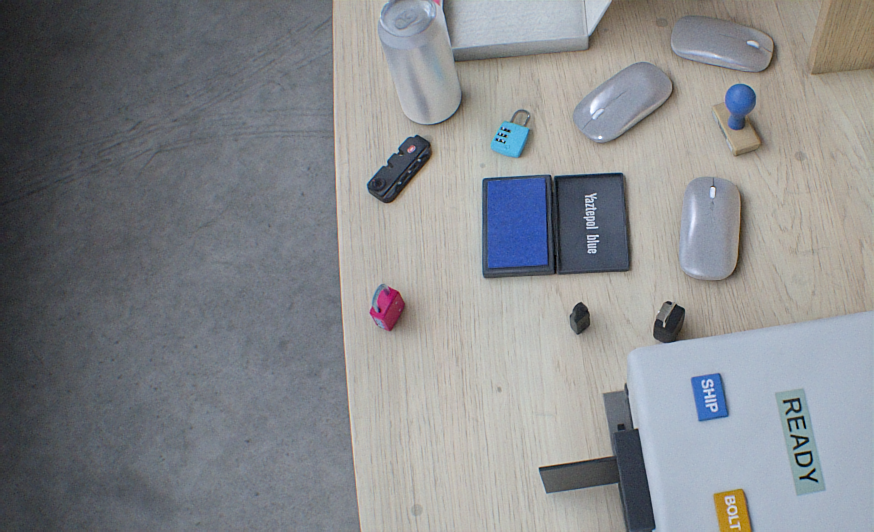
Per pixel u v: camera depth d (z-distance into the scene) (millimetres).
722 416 755
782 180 1053
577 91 1098
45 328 1955
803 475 739
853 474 739
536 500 924
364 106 1093
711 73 1107
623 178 1055
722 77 1105
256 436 1867
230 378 1914
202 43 2242
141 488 1821
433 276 1012
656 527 753
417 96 1024
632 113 1063
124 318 1964
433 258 1020
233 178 2092
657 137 1074
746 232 1030
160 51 2237
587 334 988
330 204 2064
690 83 1101
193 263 2013
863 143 1072
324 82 2186
